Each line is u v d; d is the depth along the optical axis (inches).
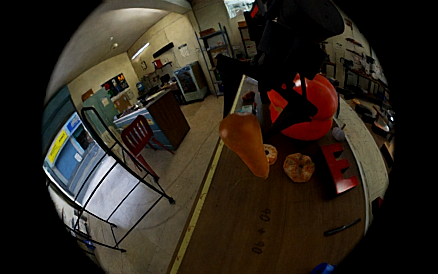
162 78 123.61
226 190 10.85
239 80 6.60
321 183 7.45
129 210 40.52
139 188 51.84
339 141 9.35
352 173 5.69
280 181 9.68
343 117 11.30
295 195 7.99
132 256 18.44
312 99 7.13
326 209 5.34
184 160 60.16
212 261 5.37
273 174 10.53
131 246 23.22
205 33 70.20
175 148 68.59
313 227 4.87
